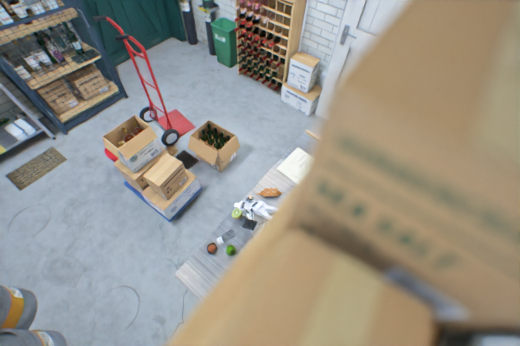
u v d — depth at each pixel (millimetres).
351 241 280
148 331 1686
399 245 231
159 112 2872
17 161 2423
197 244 2034
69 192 2254
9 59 1982
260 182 1345
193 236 2070
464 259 192
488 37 199
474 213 159
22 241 1994
